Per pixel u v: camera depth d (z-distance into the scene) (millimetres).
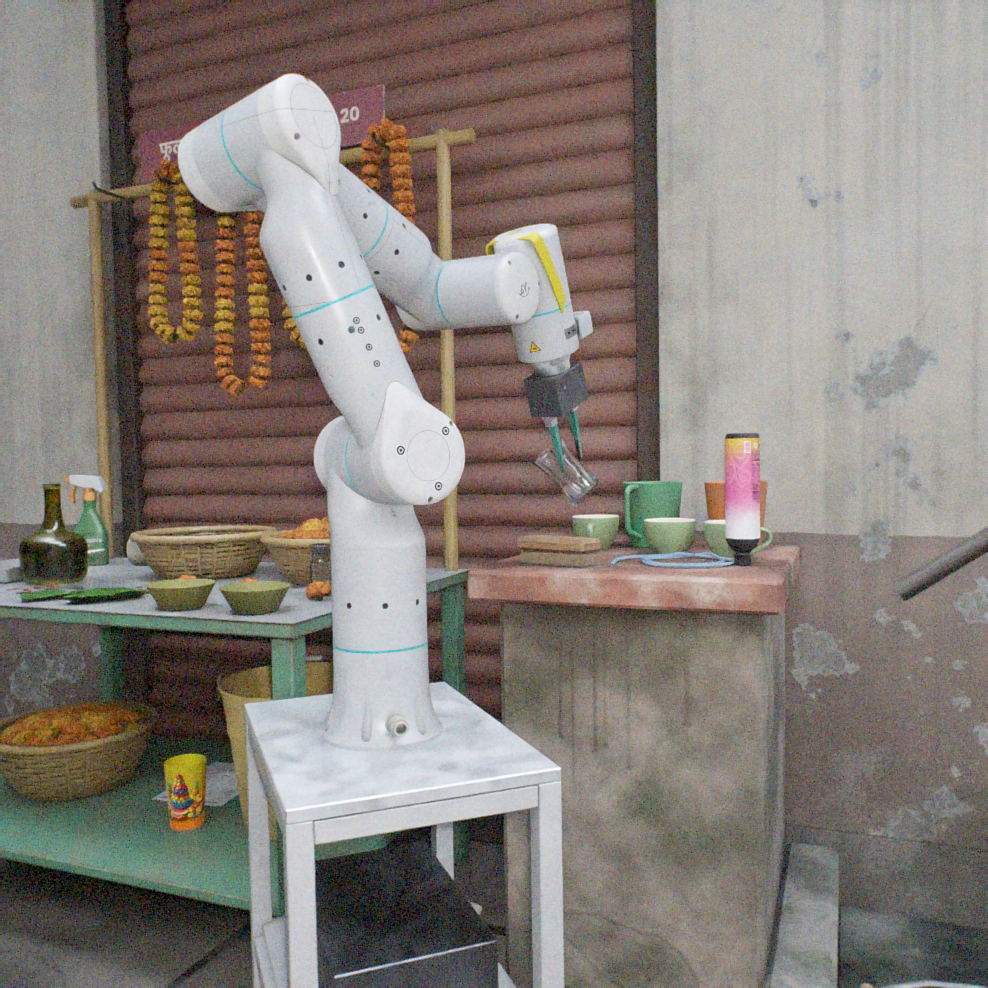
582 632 1406
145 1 2369
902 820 1704
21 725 1911
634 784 1386
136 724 2013
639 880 1391
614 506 1951
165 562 1838
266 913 1320
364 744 1099
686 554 1521
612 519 1684
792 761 1776
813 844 1768
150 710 2062
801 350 1732
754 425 1773
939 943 1609
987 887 1655
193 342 2357
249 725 1253
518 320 1250
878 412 1686
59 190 2435
